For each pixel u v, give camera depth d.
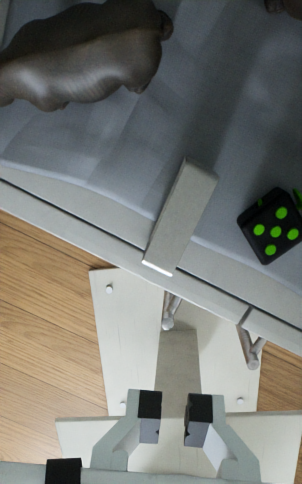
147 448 0.616
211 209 0.299
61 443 0.631
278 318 0.344
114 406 1.326
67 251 1.088
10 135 0.288
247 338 0.449
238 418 0.568
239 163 0.282
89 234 0.321
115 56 0.216
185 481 0.144
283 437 0.577
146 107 0.271
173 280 0.332
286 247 0.276
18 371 1.311
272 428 0.571
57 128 0.283
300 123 0.266
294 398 1.247
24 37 0.220
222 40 0.249
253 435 0.581
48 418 1.400
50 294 1.159
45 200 0.318
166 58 0.256
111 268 1.089
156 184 0.294
